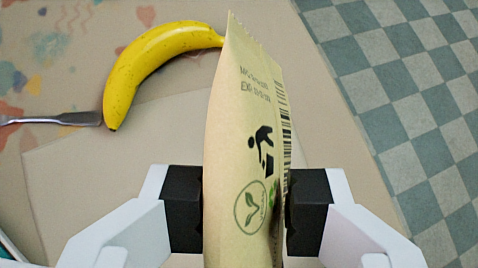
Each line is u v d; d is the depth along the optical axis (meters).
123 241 0.077
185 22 0.371
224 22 0.415
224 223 0.084
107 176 0.349
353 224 0.077
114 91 0.343
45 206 0.335
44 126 0.363
